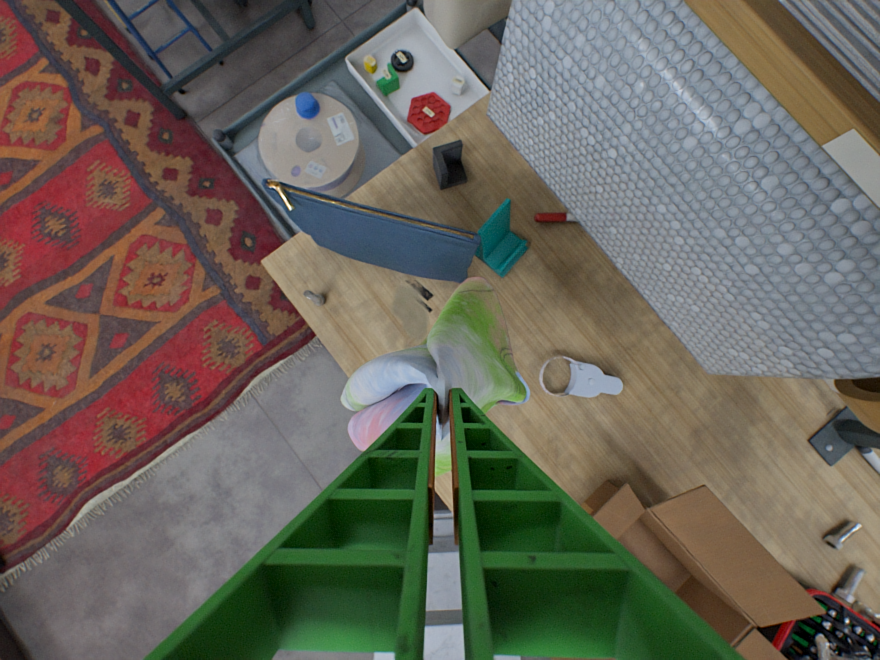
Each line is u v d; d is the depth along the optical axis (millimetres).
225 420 1425
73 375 1432
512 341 560
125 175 1511
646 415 550
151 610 1356
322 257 570
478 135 592
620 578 53
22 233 1484
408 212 578
